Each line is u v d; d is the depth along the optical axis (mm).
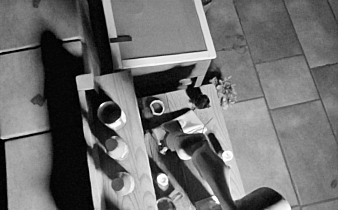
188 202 1207
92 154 822
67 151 976
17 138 990
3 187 2045
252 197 523
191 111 1296
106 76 974
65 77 1049
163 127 941
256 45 2389
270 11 2485
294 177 2090
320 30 2445
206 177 655
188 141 777
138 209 856
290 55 2373
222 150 1273
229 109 2224
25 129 991
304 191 2063
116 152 770
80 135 993
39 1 1136
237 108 2228
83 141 987
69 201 931
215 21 2442
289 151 2143
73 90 1036
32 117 1003
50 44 1085
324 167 2116
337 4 2523
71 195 936
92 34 1599
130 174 884
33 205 924
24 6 1129
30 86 1036
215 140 1285
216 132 1296
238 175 1245
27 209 920
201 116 1315
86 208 926
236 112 2219
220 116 1318
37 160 965
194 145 775
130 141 913
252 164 2108
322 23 2466
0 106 1012
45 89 1034
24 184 942
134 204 860
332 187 2074
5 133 985
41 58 1068
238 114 2214
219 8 2479
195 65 1582
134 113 940
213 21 2442
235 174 1245
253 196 525
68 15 1123
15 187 938
